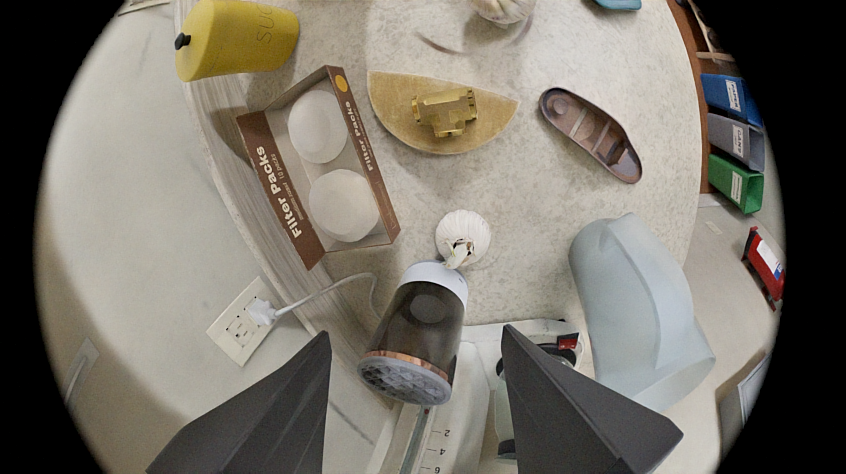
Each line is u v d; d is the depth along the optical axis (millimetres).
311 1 140
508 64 150
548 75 143
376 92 177
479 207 240
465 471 209
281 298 318
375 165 239
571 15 94
